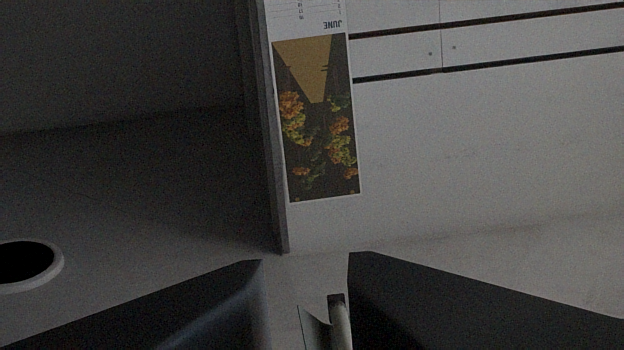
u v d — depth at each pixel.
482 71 3.488
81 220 3.853
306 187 3.561
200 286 0.104
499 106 3.529
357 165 3.551
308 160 3.532
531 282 3.444
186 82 4.313
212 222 3.792
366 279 0.101
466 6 3.418
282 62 3.425
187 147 4.156
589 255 3.522
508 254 3.554
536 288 3.421
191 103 4.341
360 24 3.409
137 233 3.775
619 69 3.521
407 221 3.629
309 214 3.594
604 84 3.533
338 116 3.494
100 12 4.201
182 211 3.852
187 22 4.239
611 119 3.573
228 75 4.317
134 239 3.751
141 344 0.082
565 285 3.422
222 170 4.025
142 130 4.268
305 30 3.399
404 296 0.092
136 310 0.095
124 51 4.255
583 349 0.071
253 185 3.940
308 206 3.585
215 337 0.093
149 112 4.339
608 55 3.504
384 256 0.112
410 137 3.538
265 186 3.931
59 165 4.124
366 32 3.418
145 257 3.673
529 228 3.647
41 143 4.248
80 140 4.244
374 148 3.540
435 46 3.450
